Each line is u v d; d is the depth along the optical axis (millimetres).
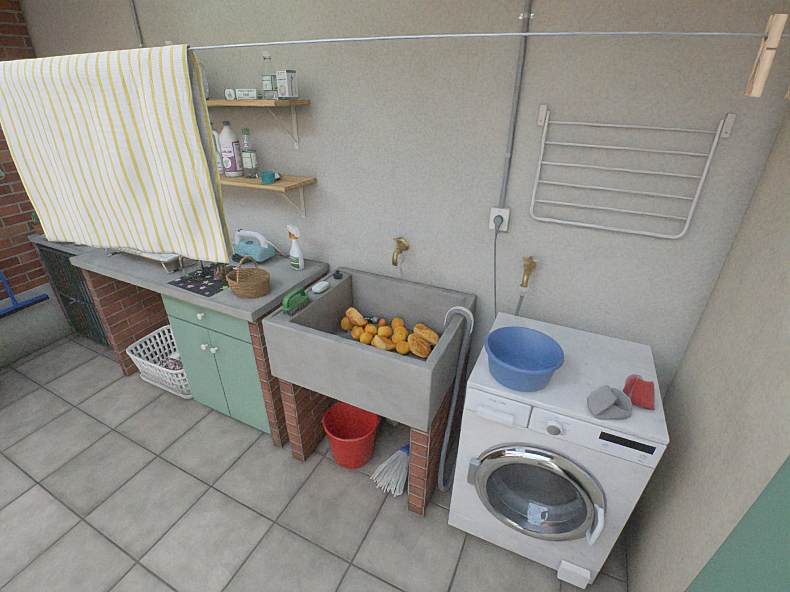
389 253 1894
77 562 1520
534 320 1628
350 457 1893
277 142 1899
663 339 1504
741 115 1121
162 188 621
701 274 1351
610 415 1126
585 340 1498
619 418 1127
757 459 870
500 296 1734
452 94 1459
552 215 1490
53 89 580
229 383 2019
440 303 1815
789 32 999
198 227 634
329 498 1808
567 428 1191
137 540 1611
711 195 1240
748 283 1104
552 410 1189
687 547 1089
